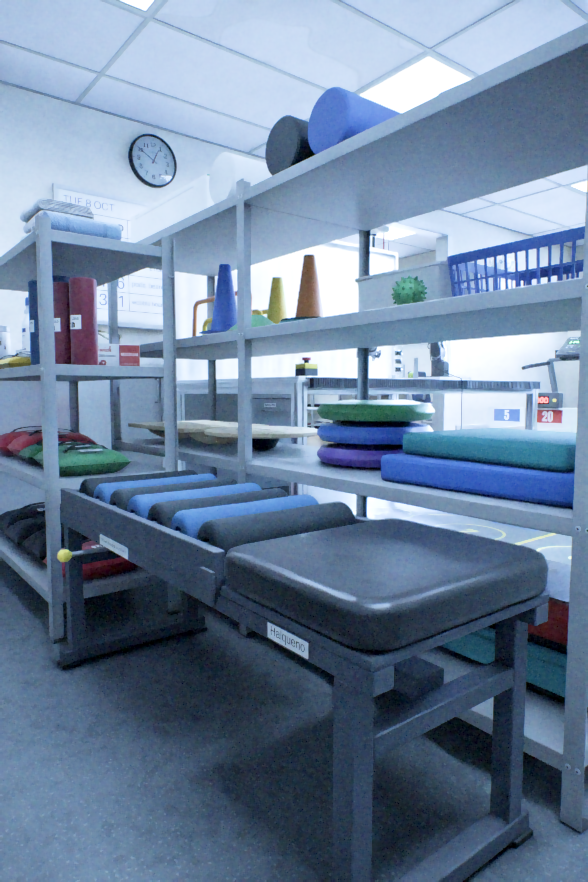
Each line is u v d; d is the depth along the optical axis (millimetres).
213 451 2034
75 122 3550
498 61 3089
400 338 1640
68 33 2851
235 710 1360
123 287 3771
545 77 1004
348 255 3972
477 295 1082
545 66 970
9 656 1637
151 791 1084
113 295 2474
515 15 2714
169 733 1268
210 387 2782
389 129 1226
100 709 1364
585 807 1042
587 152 1318
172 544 1059
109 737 1253
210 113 3670
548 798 1065
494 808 958
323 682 1491
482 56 3043
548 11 2685
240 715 1339
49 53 3020
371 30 2825
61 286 1844
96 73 3198
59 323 1853
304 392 2394
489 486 1143
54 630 1732
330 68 3157
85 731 1275
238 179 1738
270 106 3577
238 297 1699
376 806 1045
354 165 1395
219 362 3436
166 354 1886
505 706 932
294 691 1446
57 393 2654
